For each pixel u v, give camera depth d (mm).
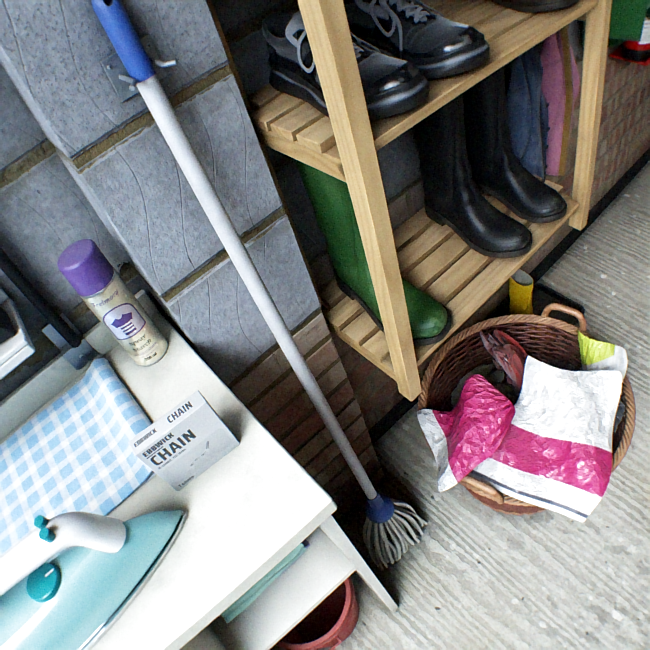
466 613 1190
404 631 1199
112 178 556
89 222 668
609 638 1062
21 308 659
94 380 722
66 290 693
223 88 588
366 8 633
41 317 685
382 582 1292
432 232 1060
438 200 1019
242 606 777
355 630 1228
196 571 524
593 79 806
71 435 678
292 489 562
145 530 519
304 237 950
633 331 1568
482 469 1066
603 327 1608
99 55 479
